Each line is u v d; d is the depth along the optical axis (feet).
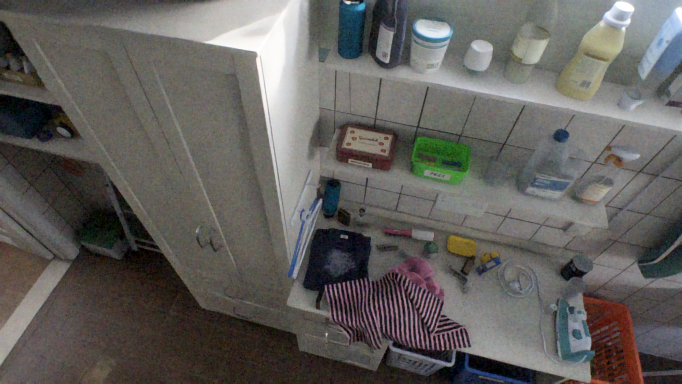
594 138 4.200
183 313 8.210
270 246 4.973
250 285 6.216
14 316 8.036
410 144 4.916
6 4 2.916
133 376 7.453
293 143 4.049
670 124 3.338
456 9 3.513
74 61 3.177
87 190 8.475
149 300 8.354
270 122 3.228
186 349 7.782
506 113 4.246
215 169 3.909
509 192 4.509
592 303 6.585
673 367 7.761
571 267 5.523
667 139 3.971
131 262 8.865
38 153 7.416
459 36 3.704
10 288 8.408
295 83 3.654
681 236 4.598
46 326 7.954
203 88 3.055
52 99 4.612
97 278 8.612
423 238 5.980
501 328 5.288
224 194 4.248
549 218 5.403
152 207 4.958
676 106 3.463
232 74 2.866
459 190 4.508
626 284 6.170
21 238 8.065
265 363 7.670
